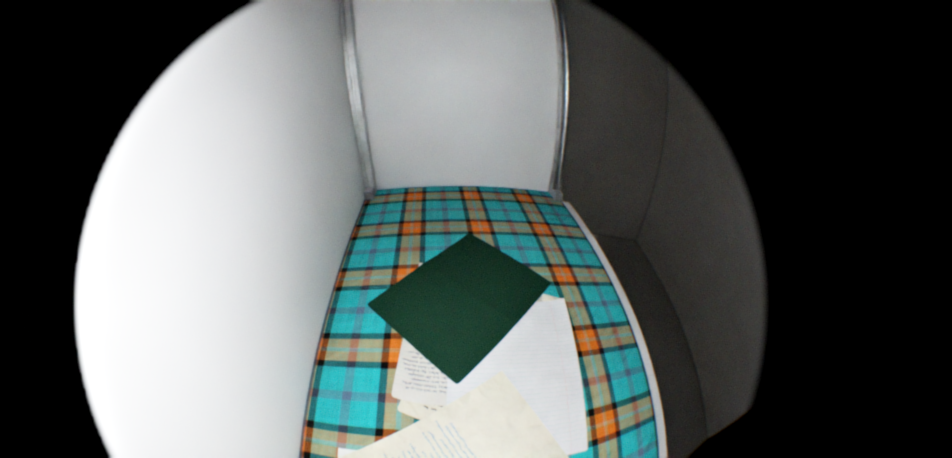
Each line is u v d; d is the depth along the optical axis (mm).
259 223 258
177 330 132
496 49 372
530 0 177
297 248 362
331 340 435
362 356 413
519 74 429
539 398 344
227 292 207
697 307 978
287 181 309
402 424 341
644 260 1658
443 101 533
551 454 286
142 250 86
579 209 1714
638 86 656
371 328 446
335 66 358
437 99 528
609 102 914
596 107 995
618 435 276
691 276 1041
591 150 1291
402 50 397
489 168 694
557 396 341
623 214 1648
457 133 612
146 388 83
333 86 384
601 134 1157
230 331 210
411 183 748
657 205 1351
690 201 878
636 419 282
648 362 345
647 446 242
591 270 500
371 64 430
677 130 677
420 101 535
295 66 221
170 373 116
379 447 319
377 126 595
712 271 768
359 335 438
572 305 445
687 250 1056
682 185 917
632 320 410
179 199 120
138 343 83
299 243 367
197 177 135
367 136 610
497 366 384
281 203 303
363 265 545
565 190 1608
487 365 387
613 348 377
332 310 476
